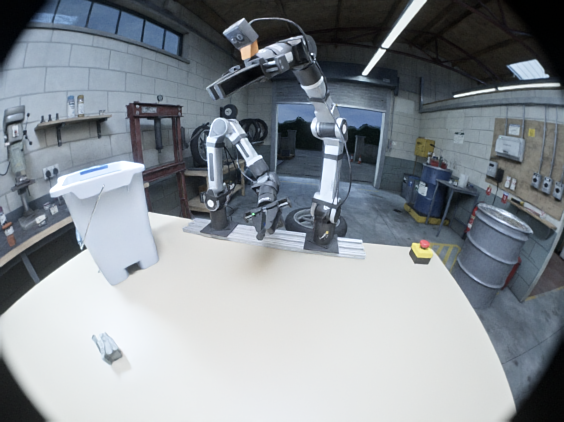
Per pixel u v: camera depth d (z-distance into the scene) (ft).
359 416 0.636
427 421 0.462
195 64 7.543
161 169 5.837
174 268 1.830
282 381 0.897
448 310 1.237
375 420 0.589
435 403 0.553
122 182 1.295
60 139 2.720
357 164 28.424
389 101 12.280
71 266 1.501
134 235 1.572
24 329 0.505
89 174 1.594
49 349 0.553
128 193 1.427
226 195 2.428
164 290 1.526
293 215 6.305
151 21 4.366
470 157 6.910
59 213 2.320
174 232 2.526
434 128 10.380
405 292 1.550
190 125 8.500
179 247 2.197
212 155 2.102
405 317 1.280
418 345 1.008
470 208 6.974
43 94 1.810
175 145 6.690
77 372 0.554
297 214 6.433
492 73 6.154
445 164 8.125
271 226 1.583
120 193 1.358
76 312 1.003
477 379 0.546
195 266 1.899
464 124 7.074
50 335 0.662
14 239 1.157
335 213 1.998
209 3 5.447
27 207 1.873
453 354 0.832
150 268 1.775
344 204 11.427
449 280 1.600
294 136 32.559
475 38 4.813
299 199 11.978
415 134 12.917
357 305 1.471
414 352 0.963
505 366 1.447
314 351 1.098
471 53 6.457
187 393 0.748
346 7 6.640
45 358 0.462
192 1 4.673
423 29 7.191
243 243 2.373
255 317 1.373
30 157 1.975
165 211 7.720
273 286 1.708
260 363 1.012
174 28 5.555
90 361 0.689
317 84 1.233
